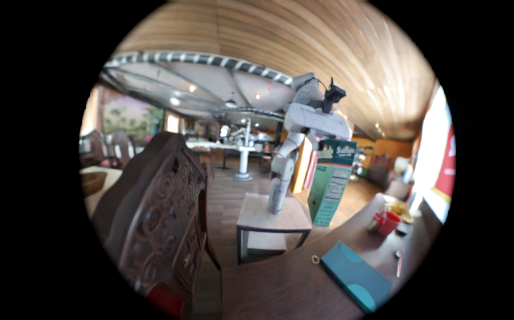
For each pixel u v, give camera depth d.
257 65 1.174
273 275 0.154
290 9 0.341
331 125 0.202
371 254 0.168
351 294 0.082
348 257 0.174
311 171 2.098
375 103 1.223
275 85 1.726
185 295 0.079
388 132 2.142
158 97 2.087
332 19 0.334
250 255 0.498
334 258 0.180
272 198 0.475
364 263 0.141
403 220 0.267
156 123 2.857
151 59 0.567
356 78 0.907
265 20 0.467
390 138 2.547
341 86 1.217
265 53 0.915
